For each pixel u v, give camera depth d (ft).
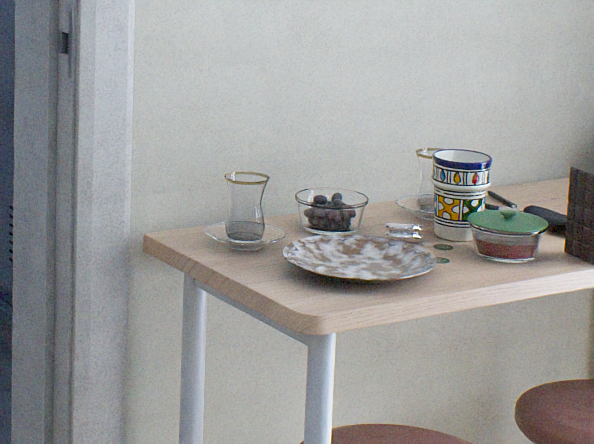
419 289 6.794
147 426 7.819
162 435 7.870
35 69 7.502
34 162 7.582
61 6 7.333
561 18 8.658
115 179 7.440
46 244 7.545
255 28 7.725
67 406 7.580
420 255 7.083
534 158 8.738
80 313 7.486
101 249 7.469
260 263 7.110
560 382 8.506
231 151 7.780
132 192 7.551
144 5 7.410
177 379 7.856
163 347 7.785
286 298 6.640
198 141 7.679
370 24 8.051
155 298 7.714
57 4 7.358
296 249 7.132
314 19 7.882
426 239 7.537
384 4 8.072
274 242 7.437
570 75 8.760
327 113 8.017
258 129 7.834
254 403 8.108
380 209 8.047
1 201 13.313
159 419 7.846
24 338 7.820
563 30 8.679
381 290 6.770
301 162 7.992
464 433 8.837
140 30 7.422
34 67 7.510
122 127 7.411
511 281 6.930
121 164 7.442
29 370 7.795
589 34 8.776
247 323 8.002
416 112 8.289
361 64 8.067
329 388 6.672
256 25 7.725
